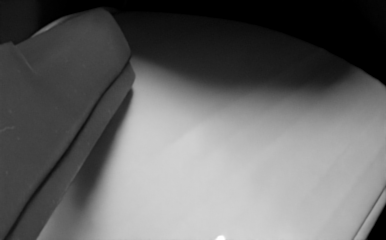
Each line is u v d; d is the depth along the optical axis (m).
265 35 0.117
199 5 0.159
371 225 0.108
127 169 0.080
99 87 0.064
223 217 0.074
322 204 0.082
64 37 0.065
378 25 0.166
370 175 0.095
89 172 0.084
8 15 0.218
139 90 0.087
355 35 0.171
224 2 0.155
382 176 0.098
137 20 0.115
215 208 0.075
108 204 0.081
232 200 0.076
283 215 0.076
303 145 0.090
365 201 0.090
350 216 0.085
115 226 0.080
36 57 0.060
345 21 0.169
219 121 0.085
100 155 0.083
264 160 0.083
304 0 0.165
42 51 0.063
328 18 0.169
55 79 0.055
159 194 0.077
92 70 0.064
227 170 0.078
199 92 0.090
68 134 0.054
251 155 0.082
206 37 0.109
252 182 0.078
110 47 0.070
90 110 0.060
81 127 0.058
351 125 0.101
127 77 0.075
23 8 0.213
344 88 0.111
